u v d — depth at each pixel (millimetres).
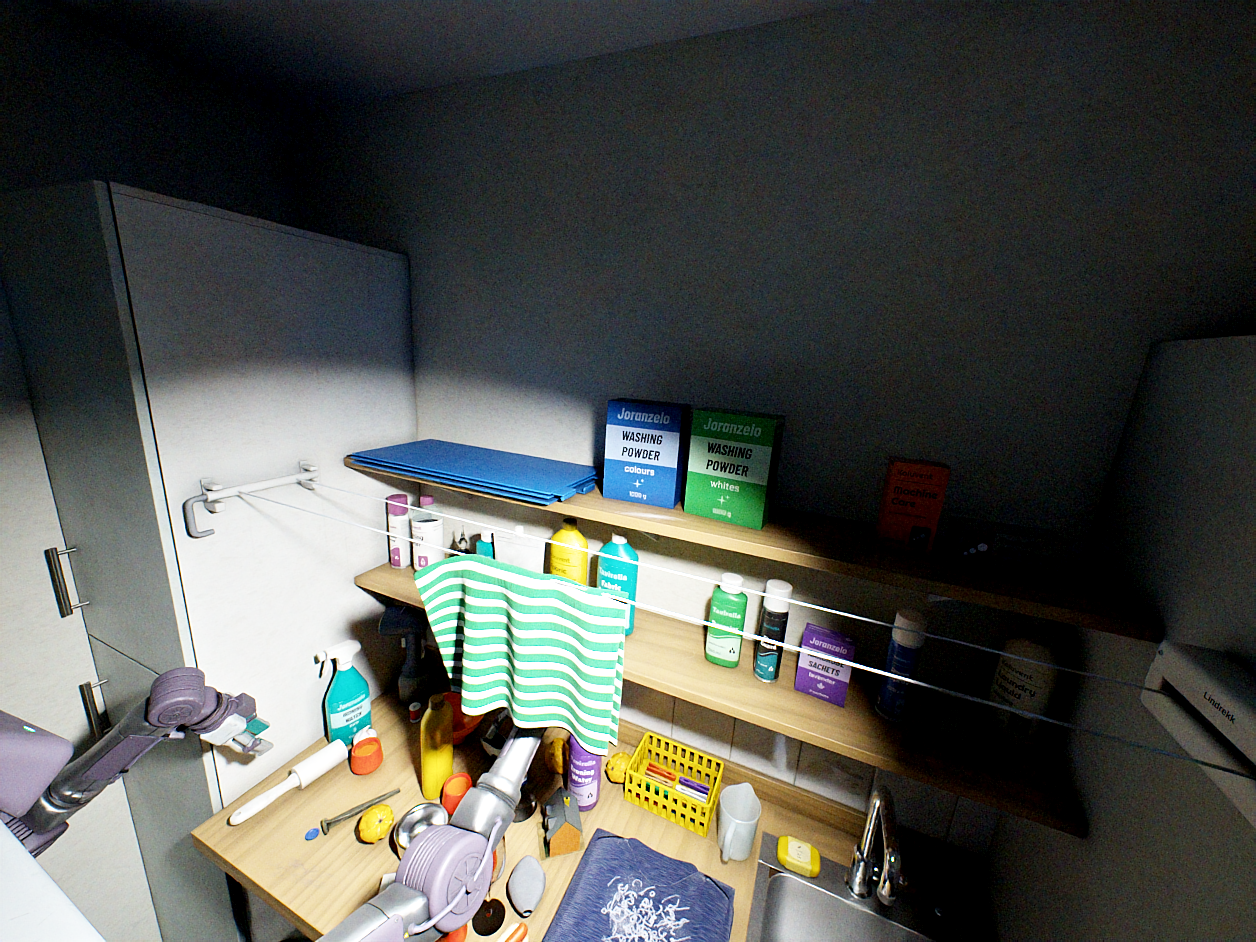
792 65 814
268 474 989
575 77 964
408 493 1338
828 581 964
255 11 875
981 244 761
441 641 753
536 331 1118
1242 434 524
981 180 745
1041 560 696
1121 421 736
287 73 1081
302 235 979
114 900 1203
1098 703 687
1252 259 649
